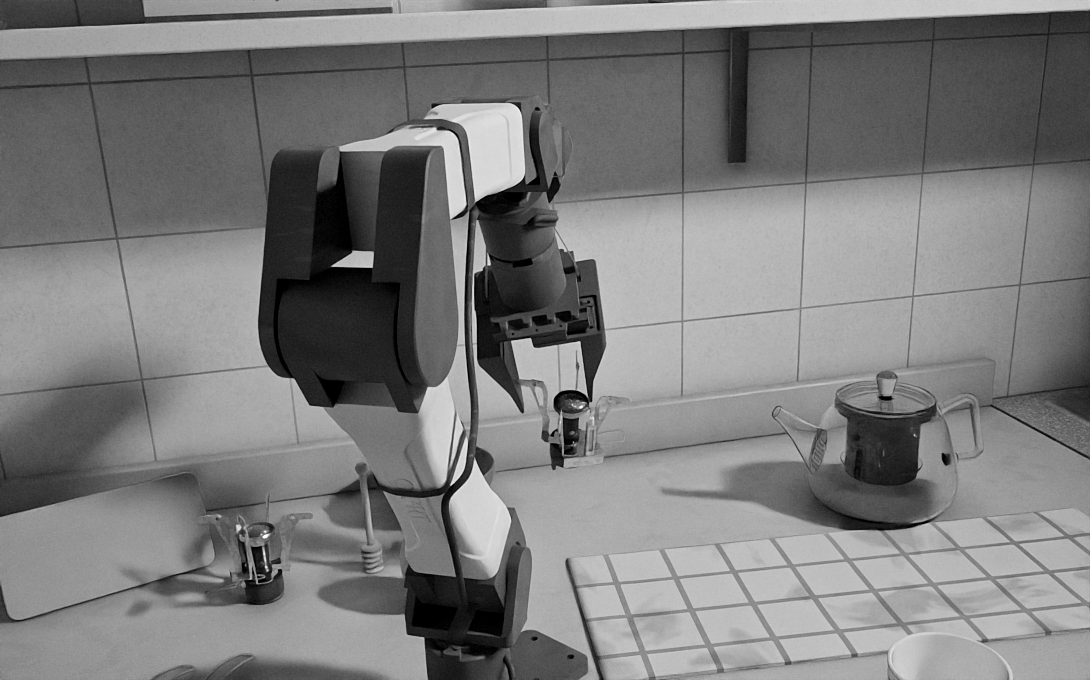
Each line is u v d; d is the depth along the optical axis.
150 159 1.014
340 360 0.535
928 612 0.872
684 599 0.907
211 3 0.836
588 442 0.899
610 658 0.827
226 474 1.107
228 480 1.110
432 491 0.627
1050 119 1.232
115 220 1.024
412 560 0.706
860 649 0.825
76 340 1.050
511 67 1.067
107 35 0.772
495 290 0.872
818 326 1.245
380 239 0.524
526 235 0.790
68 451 1.083
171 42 0.783
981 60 1.188
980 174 1.233
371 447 0.601
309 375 0.551
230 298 1.073
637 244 1.159
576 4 1.063
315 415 1.133
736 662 0.815
